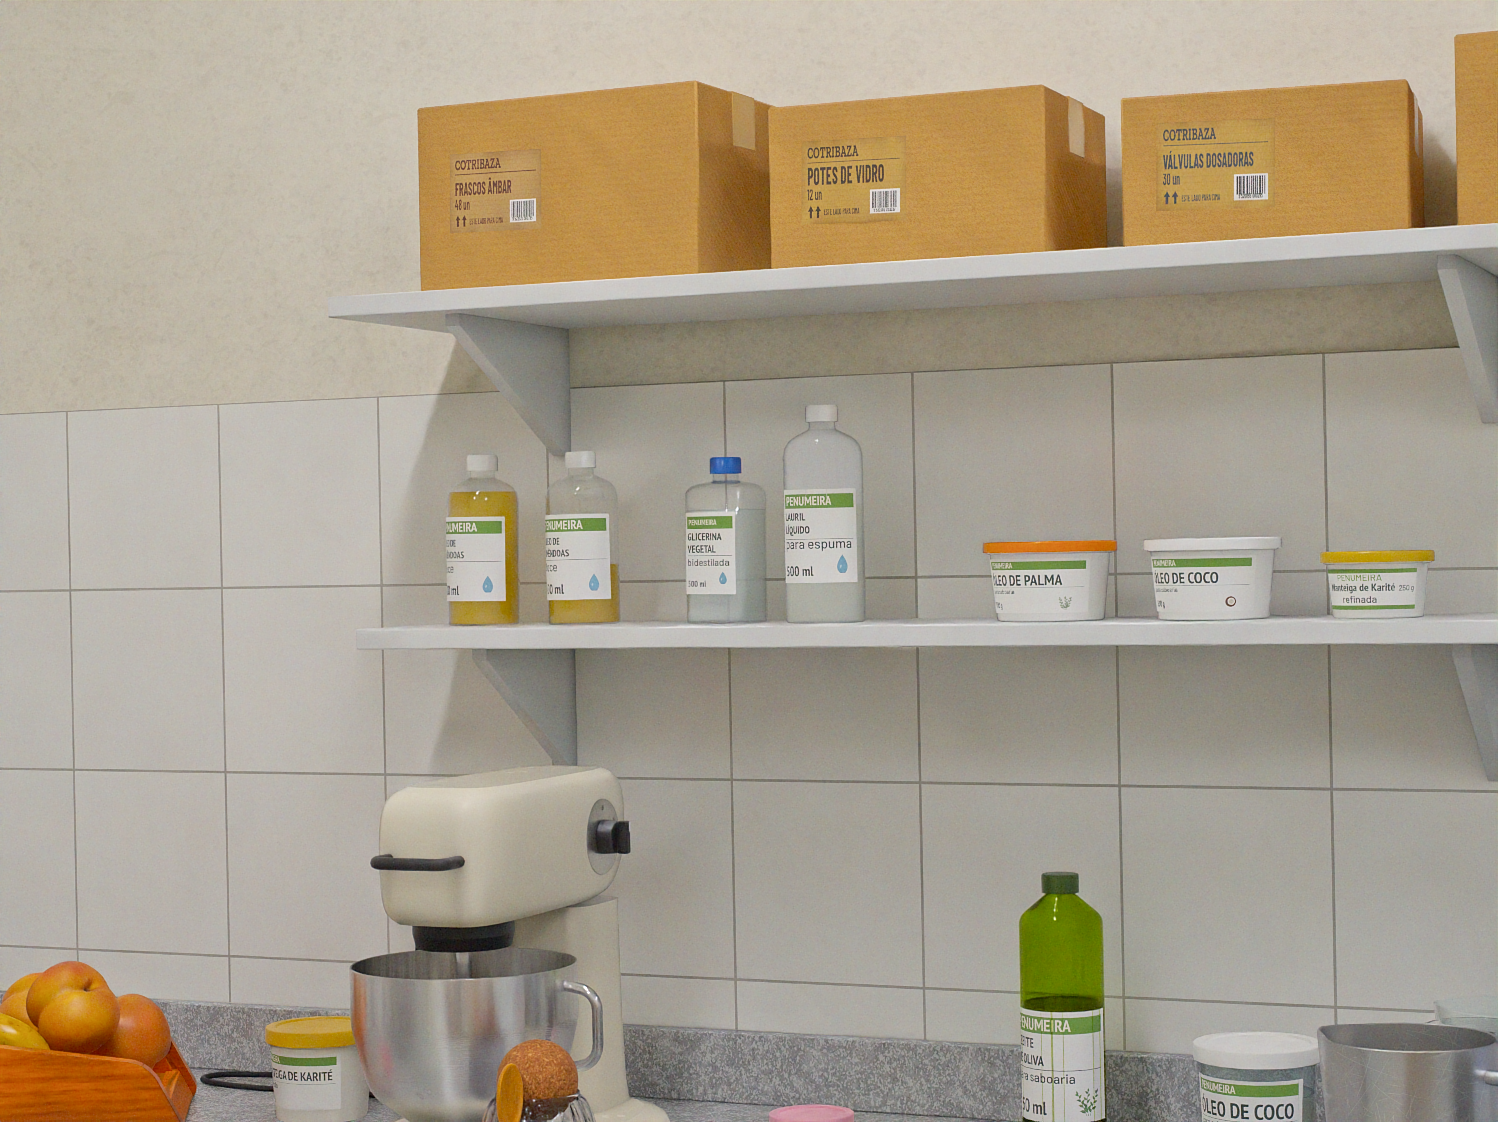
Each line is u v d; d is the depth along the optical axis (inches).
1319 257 91.72
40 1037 105.68
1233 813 103.39
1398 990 101.07
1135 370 104.69
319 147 118.91
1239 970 103.36
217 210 120.97
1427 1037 87.53
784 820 110.50
